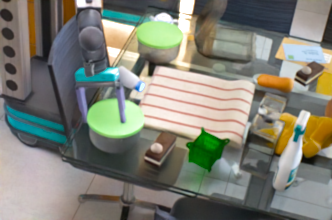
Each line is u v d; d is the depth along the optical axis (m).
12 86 2.794
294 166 1.725
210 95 2.142
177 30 2.322
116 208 2.683
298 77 2.213
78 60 2.338
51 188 2.768
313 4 4.198
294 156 1.714
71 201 2.709
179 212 2.081
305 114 1.668
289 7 2.653
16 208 2.666
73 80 2.308
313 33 3.892
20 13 2.543
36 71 3.028
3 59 2.717
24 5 2.559
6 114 3.011
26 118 2.860
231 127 1.980
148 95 2.132
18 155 2.933
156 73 2.237
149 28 2.327
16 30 2.585
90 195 2.686
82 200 2.679
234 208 2.100
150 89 2.160
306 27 3.948
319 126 1.939
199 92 2.154
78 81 1.860
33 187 2.769
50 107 2.809
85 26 1.821
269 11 2.713
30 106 2.812
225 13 2.790
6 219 2.614
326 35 2.677
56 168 2.871
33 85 2.937
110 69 1.836
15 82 2.770
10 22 2.573
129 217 2.644
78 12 1.862
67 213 2.652
